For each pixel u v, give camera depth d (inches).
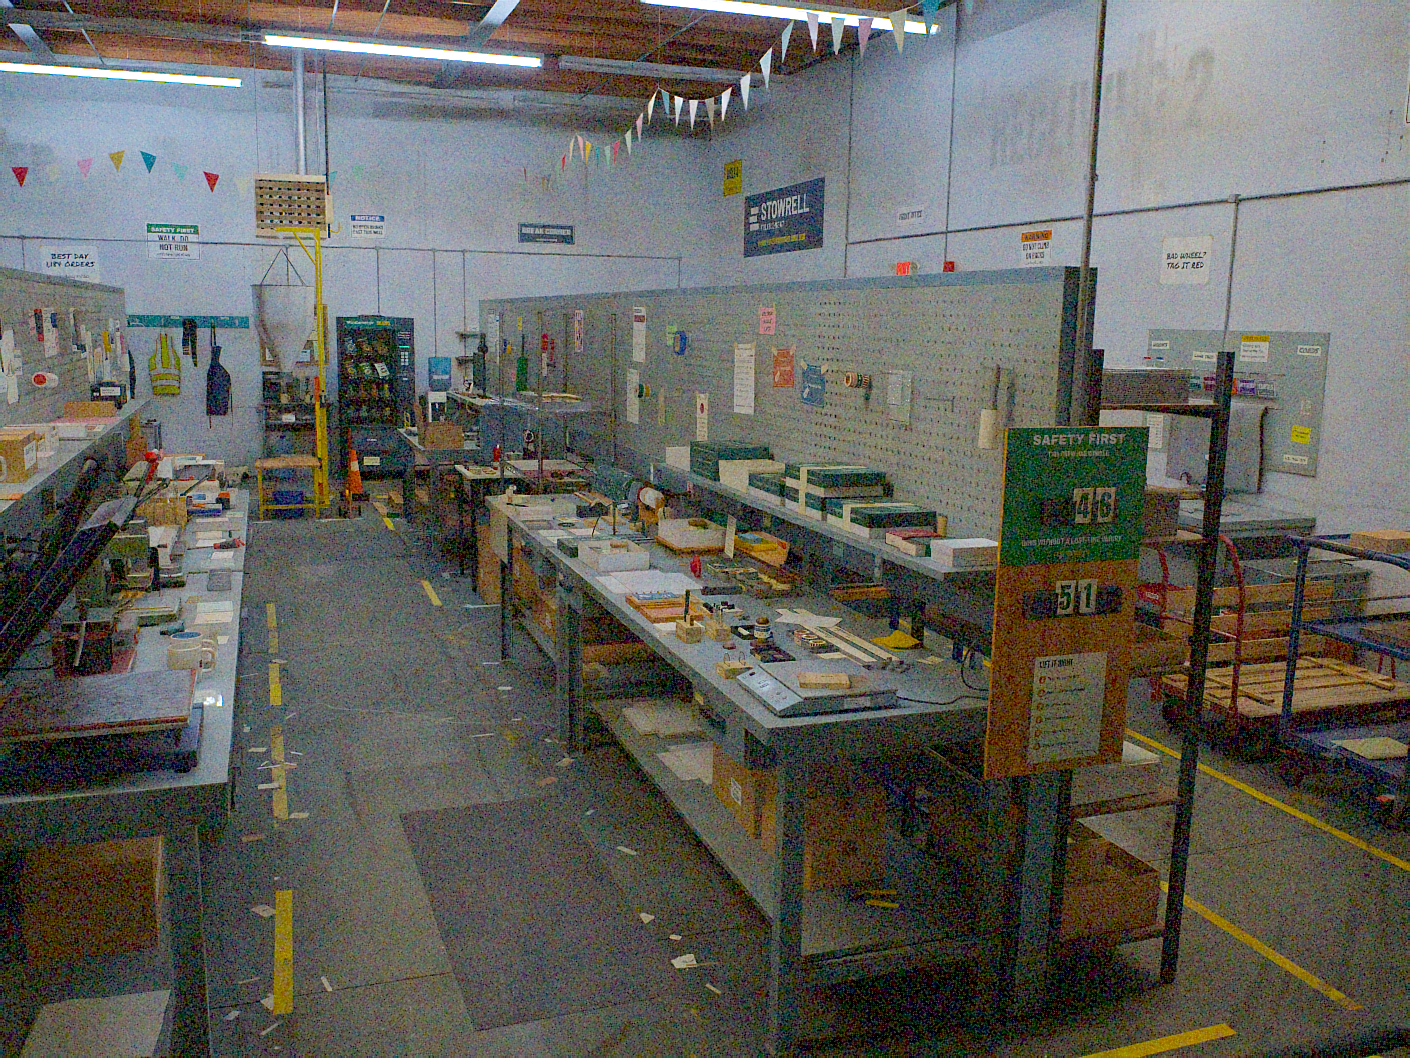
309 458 455.39
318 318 439.36
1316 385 259.65
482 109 562.25
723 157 586.21
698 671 132.22
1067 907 133.47
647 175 593.31
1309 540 185.49
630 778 196.75
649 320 242.22
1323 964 142.03
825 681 120.27
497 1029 126.36
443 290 570.38
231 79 481.40
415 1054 121.71
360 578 342.10
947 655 273.73
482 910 151.35
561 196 581.19
